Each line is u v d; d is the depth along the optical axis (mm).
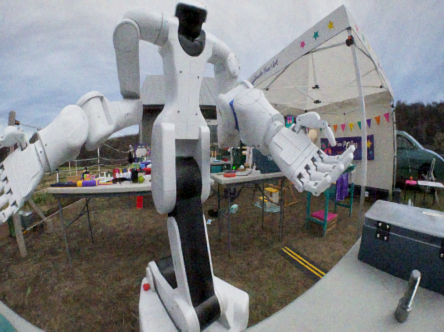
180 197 502
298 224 2209
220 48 583
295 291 1033
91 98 267
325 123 228
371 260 198
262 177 1648
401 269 121
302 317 169
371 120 2503
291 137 272
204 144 560
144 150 3371
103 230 2000
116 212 2819
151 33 406
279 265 1400
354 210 2207
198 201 554
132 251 1632
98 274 1111
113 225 2230
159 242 1905
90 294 849
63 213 2064
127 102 478
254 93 331
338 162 198
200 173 561
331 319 144
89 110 263
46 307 464
